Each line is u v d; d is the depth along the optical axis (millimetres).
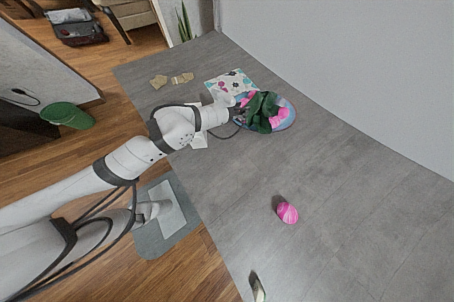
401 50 434
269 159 554
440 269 430
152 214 668
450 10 374
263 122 565
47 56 1231
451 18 377
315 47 569
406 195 503
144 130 1466
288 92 719
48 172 1276
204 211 470
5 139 1194
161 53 860
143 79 760
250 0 691
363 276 412
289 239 438
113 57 1977
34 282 233
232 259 417
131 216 280
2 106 1215
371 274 415
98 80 1779
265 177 521
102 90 1709
